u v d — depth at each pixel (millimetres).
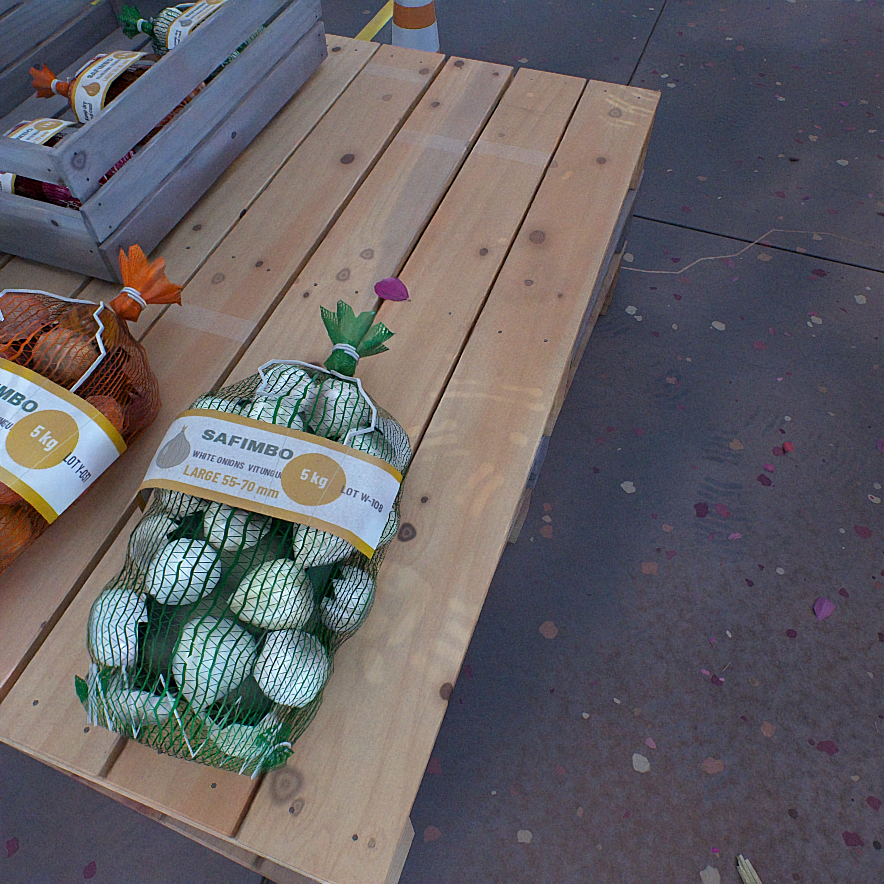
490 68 1236
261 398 689
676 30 2177
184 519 599
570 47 2126
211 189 1052
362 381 838
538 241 976
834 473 1265
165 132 907
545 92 1190
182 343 877
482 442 786
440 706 626
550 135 1119
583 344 1255
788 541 1190
